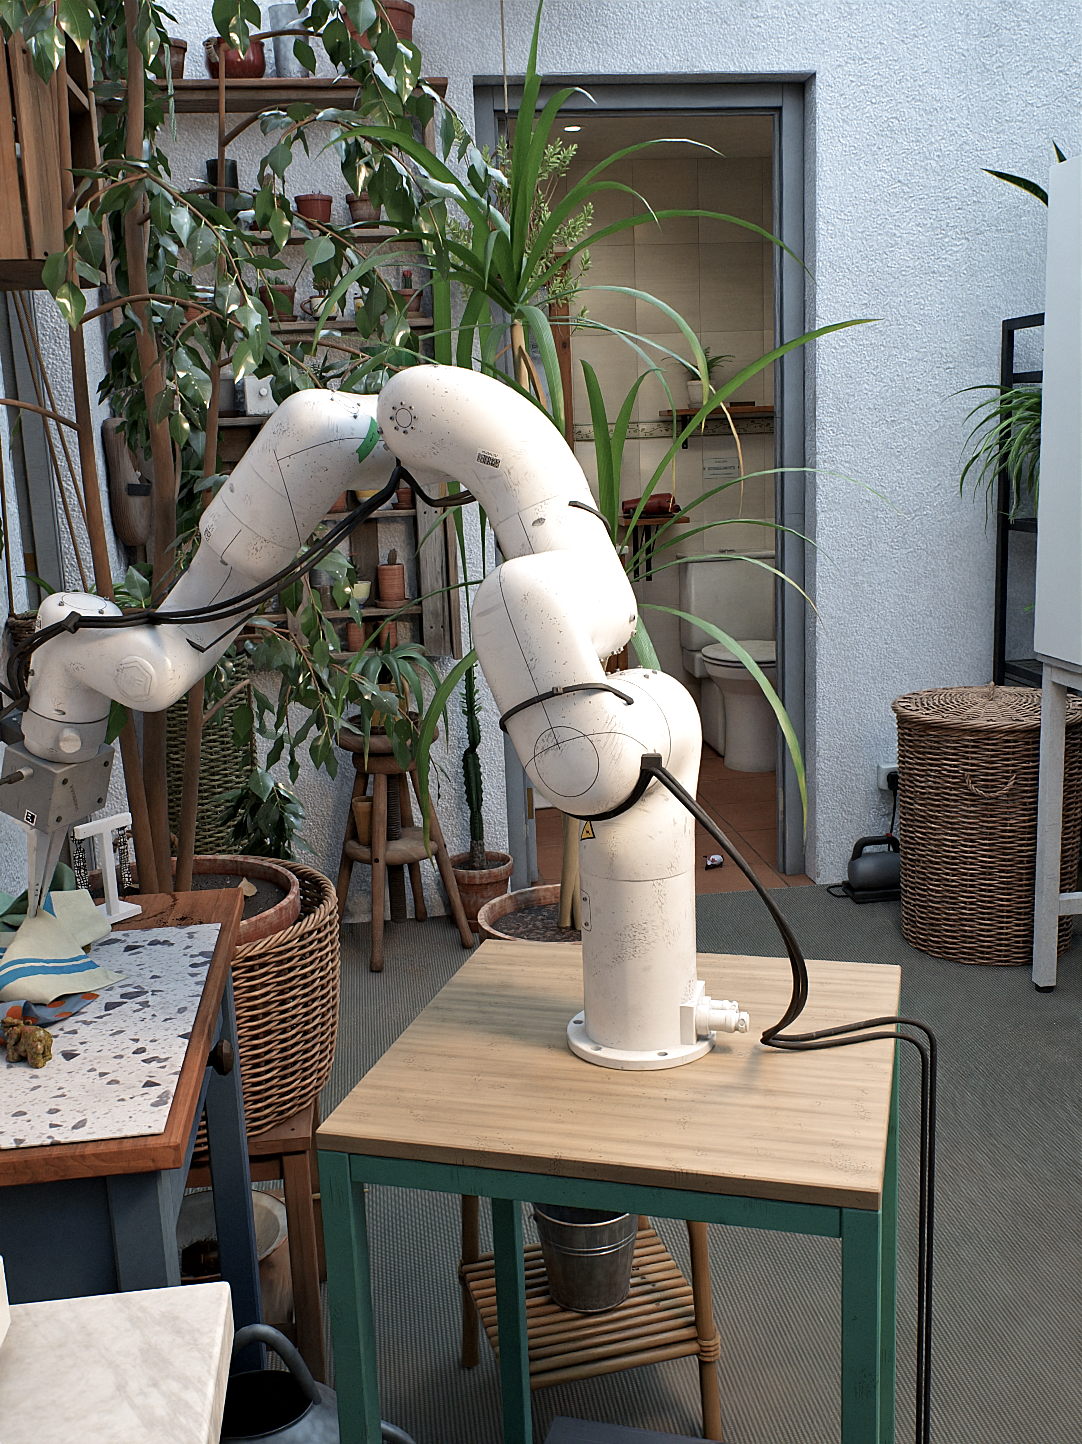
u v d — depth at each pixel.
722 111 3.560
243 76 3.162
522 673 1.031
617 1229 1.737
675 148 5.050
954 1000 3.069
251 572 1.203
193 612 1.200
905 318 3.605
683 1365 1.911
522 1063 1.146
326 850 3.678
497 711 3.665
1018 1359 1.896
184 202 1.265
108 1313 0.659
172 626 1.263
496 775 3.701
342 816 3.667
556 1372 1.681
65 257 1.282
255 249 3.362
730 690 5.130
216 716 2.097
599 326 1.622
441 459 1.098
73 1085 1.108
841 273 3.560
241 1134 1.596
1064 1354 1.903
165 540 1.726
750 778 5.077
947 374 3.648
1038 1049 2.817
